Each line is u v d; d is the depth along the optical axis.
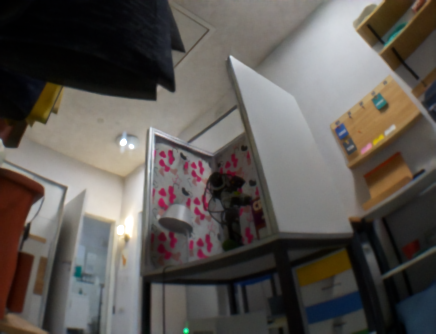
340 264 0.876
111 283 2.588
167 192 1.505
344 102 1.795
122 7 0.218
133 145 3.532
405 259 0.773
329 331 0.612
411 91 1.345
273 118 1.259
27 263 0.442
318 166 1.168
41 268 2.014
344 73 1.930
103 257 4.471
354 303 0.654
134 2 0.238
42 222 2.468
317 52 2.302
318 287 0.867
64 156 3.827
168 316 1.262
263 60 2.929
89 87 0.173
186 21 2.652
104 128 3.479
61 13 0.179
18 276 0.402
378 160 1.322
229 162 1.846
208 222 1.482
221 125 2.931
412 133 1.215
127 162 3.939
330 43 2.216
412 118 1.196
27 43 0.187
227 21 2.662
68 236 2.484
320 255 0.889
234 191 1.074
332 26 2.289
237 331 0.628
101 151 3.778
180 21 2.650
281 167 0.963
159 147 1.770
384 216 1.051
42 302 1.682
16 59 0.170
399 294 0.632
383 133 1.377
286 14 2.638
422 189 0.917
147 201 1.333
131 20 0.208
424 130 1.153
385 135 1.357
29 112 0.181
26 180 0.582
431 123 1.133
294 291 0.505
